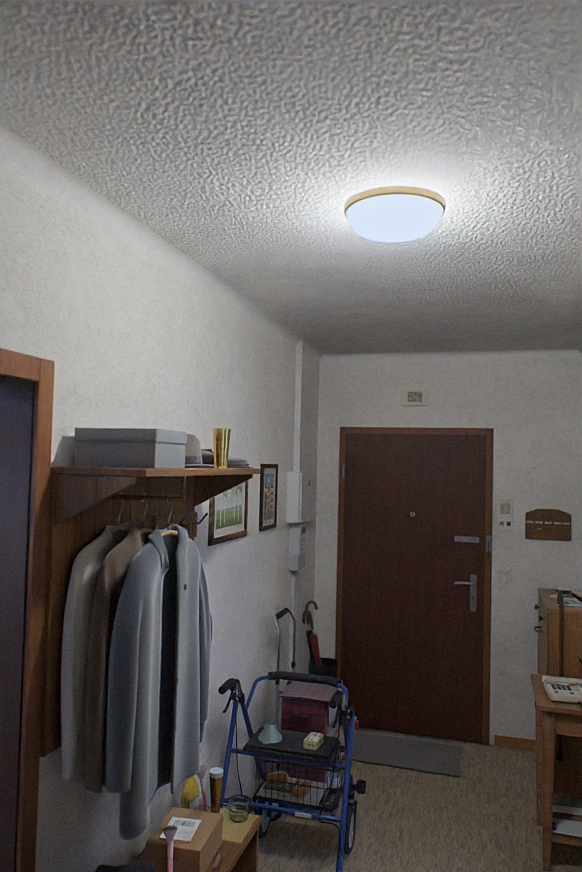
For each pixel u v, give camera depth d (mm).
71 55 1303
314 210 2071
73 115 1532
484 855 3157
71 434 1957
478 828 3392
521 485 4439
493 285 2873
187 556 2086
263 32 1219
